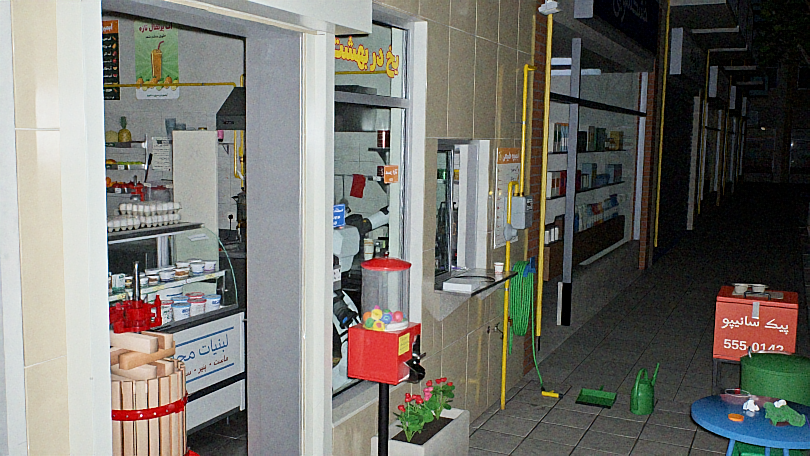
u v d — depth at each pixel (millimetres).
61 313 2113
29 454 2051
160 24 7002
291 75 3096
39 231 2034
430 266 4318
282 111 3130
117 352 3292
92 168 2063
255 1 2381
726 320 4957
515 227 5301
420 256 4227
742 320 4917
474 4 4649
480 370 5165
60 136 2070
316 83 3149
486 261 5134
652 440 4840
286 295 3206
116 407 3191
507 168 5350
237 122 6106
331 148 3132
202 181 4981
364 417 3732
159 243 5083
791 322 4797
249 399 3356
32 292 2027
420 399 3798
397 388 4040
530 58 5696
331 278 3199
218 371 4713
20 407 2046
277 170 3167
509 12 5218
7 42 1939
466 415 4099
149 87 7124
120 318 3251
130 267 6601
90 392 2112
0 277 2026
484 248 5132
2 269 2025
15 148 1962
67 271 2107
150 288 4301
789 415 3076
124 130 7114
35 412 2059
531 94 5774
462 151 5134
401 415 3822
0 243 2019
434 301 4399
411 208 4223
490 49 4941
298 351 3206
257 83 3186
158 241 5073
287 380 3244
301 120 3104
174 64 6976
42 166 2030
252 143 3224
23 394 2036
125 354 3225
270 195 3193
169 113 7048
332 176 3153
